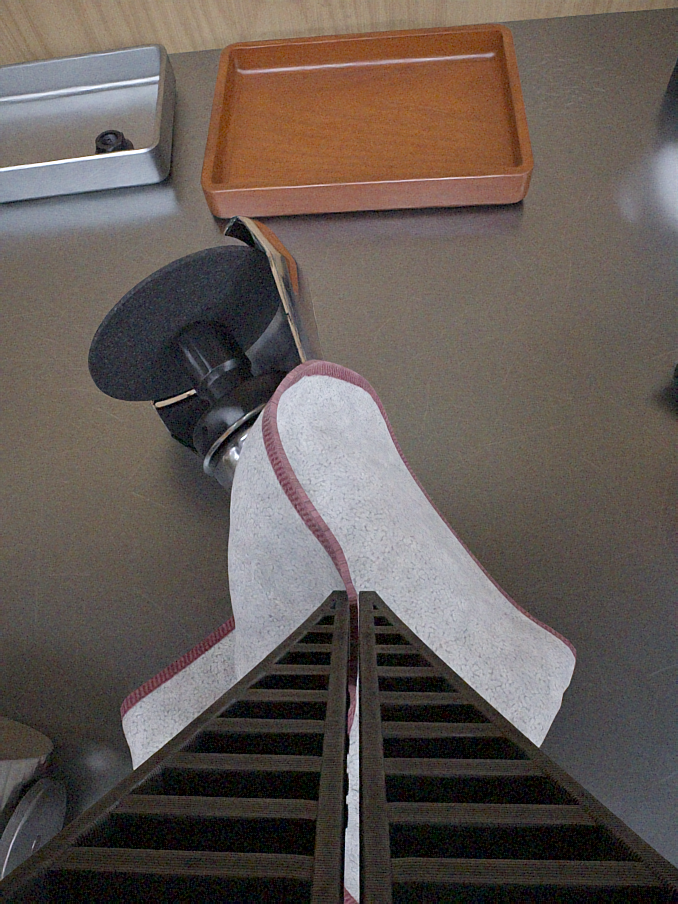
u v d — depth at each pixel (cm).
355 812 16.8
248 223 21.8
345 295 29.9
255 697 11.1
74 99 37.5
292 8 37.1
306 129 34.3
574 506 24.6
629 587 23.1
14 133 36.6
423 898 7.1
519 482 25.2
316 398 21.5
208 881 7.2
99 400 28.6
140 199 33.8
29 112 37.3
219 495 26.1
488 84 34.6
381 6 37.1
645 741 21.0
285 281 21.8
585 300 28.6
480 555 24.1
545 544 24.1
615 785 20.5
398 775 9.1
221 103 33.6
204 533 25.4
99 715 22.8
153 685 22.4
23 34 38.1
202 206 33.2
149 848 8.3
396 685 12.0
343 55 35.8
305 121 34.6
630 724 21.2
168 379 25.7
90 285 31.5
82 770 22.1
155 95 37.0
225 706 10.8
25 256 32.7
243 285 23.5
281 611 18.9
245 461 18.7
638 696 21.6
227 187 30.8
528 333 28.1
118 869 7.2
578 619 22.8
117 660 23.6
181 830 8.2
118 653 23.7
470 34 34.6
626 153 32.3
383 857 7.4
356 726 15.7
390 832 8.1
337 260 30.8
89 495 26.6
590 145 32.7
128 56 36.3
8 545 25.9
